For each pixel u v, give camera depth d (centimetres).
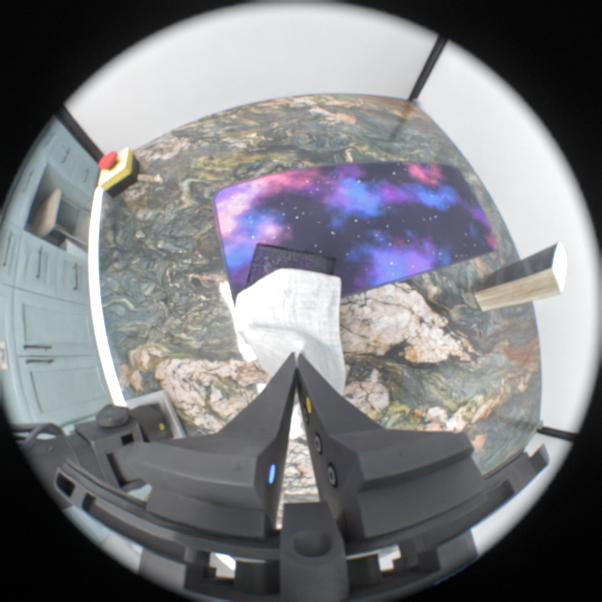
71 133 14.4
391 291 29.3
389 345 28.3
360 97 35.9
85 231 103.3
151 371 26.4
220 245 28.7
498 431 26.9
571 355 18.5
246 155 31.4
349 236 29.6
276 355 12.7
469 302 29.8
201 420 25.9
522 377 28.6
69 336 64.2
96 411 64.4
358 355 28.0
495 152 25.5
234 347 27.4
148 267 28.2
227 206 29.5
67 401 49.3
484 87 14.8
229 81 25.8
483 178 33.5
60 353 54.6
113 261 28.1
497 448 26.3
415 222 30.6
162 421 22.9
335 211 30.0
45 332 48.2
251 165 31.1
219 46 16.0
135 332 26.9
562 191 12.7
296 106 34.0
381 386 27.6
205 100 28.6
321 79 30.6
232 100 31.4
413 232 30.3
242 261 28.5
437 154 34.2
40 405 33.0
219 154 31.3
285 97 34.5
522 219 27.4
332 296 20.1
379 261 29.3
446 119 32.6
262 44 18.2
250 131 32.3
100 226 28.8
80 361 66.7
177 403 26.0
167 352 26.9
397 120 35.2
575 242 13.9
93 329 84.0
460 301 29.7
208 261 28.7
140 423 18.8
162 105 24.5
